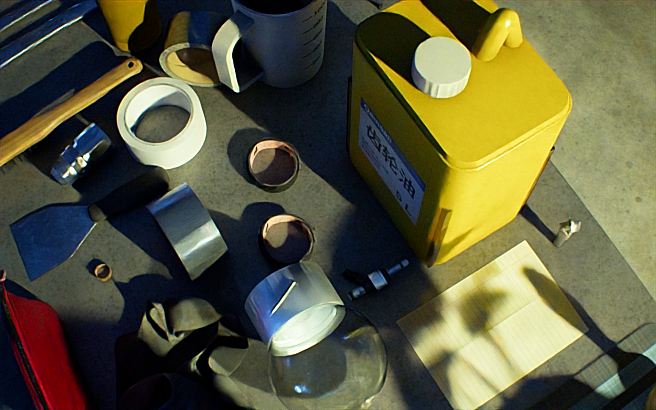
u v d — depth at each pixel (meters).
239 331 0.831
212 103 0.957
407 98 0.671
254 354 0.834
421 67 0.654
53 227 0.890
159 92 0.929
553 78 0.679
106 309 0.855
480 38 0.672
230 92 0.963
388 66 0.684
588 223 0.888
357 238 0.885
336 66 0.976
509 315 0.846
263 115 0.949
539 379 0.817
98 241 0.887
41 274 0.869
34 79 0.977
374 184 0.876
